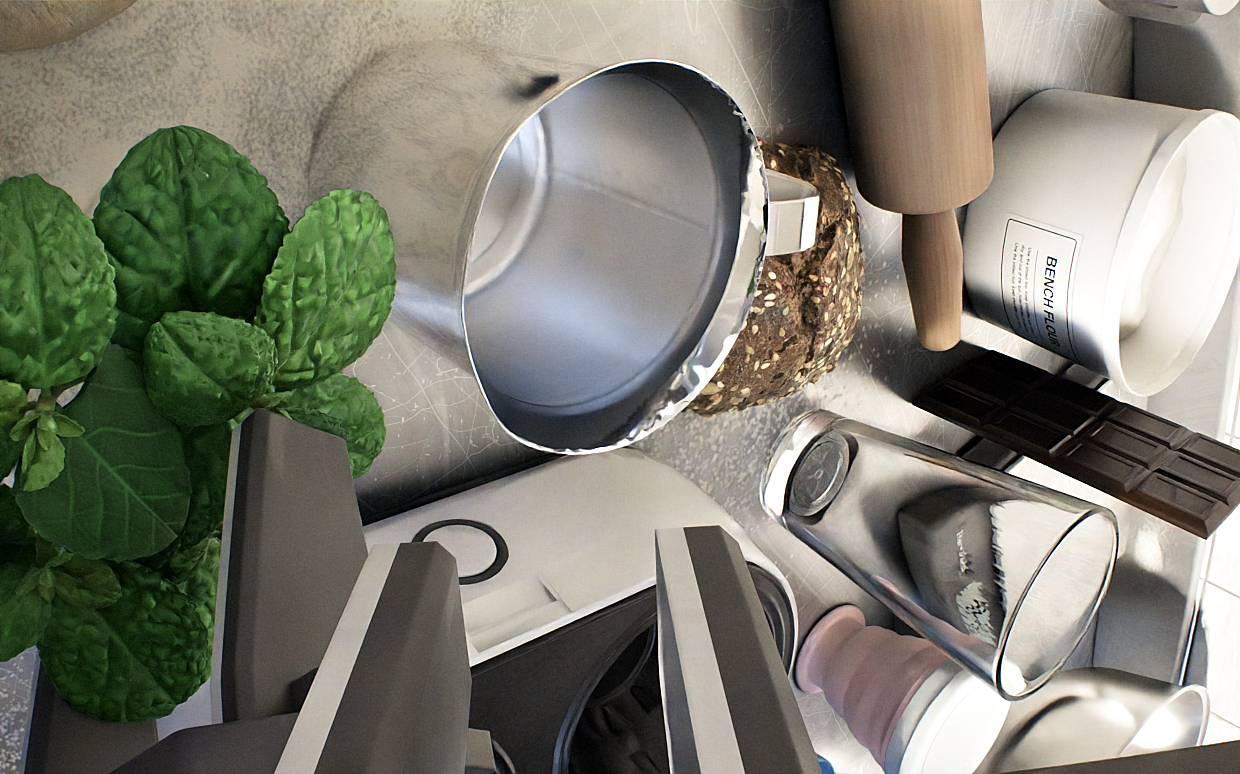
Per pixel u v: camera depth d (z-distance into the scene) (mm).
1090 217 483
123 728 211
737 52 405
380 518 371
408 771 80
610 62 370
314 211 191
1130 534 812
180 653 212
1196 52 563
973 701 538
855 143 441
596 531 376
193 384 183
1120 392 665
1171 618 821
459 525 369
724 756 76
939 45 392
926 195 432
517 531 370
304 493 181
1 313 158
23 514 170
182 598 209
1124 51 590
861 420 547
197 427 203
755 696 83
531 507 382
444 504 379
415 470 382
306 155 313
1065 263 497
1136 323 580
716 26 393
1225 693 840
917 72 399
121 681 207
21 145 260
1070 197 492
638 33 373
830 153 459
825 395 520
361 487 370
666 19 378
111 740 208
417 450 379
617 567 363
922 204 435
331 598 173
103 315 170
